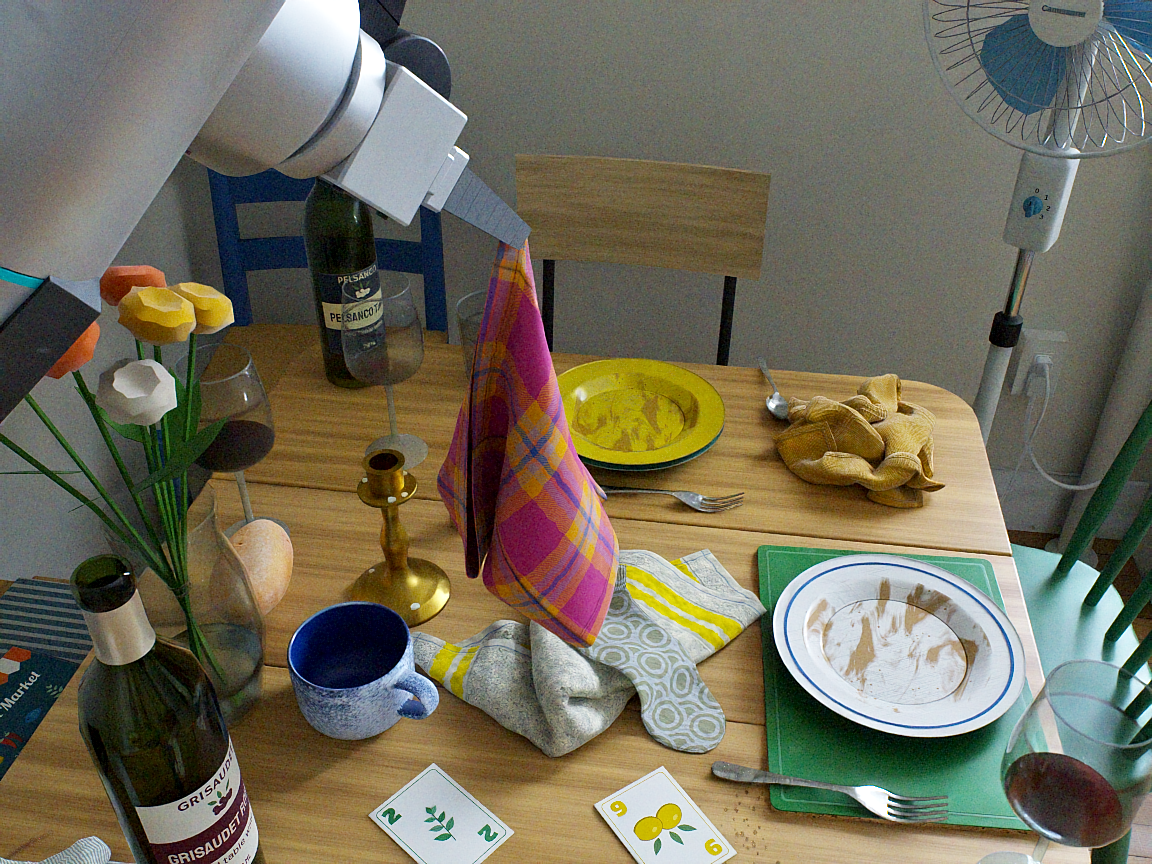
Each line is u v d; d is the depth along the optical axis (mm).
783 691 867
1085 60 1367
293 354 1866
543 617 686
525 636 908
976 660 879
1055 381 1934
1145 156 1717
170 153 301
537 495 637
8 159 265
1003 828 765
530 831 771
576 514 661
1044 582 1399
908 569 955
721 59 1732
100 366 1684
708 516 1055
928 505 1067
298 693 814
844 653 891
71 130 269
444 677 871
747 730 844
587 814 783
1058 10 1238
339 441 1158
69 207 282
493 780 807
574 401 1185
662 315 2021
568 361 1290
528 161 1612
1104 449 1934
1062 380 1971
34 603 1332
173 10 267
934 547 1019
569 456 644
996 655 874
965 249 1854
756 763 818
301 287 2108
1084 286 1860
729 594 960
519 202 1652
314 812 784
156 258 1822
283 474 1111
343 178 454
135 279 699
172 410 756
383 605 862
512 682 856
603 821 778
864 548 1016
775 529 1039
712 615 923
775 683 874
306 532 1037
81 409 1644
